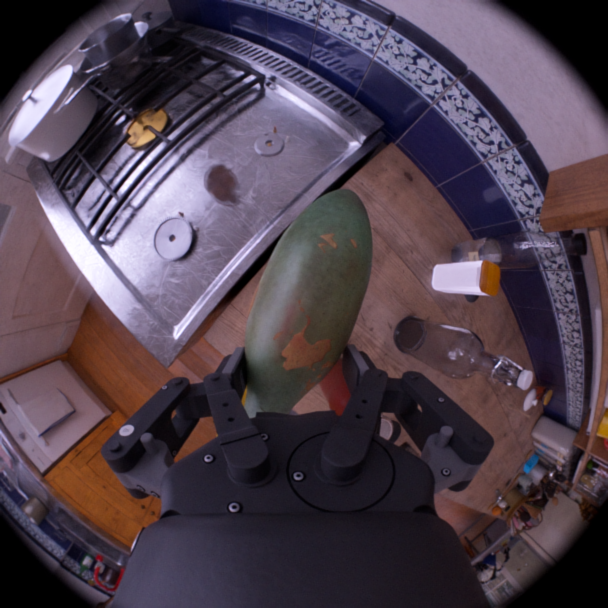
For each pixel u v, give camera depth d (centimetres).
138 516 71.7
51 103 14.7
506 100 15.5
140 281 39.9
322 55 30.2
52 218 33.3
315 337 11.6
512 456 63.9
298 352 11.5
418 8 10.4
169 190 38.7
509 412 58.1
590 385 28.9
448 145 32.8
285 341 11.5
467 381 52.5
